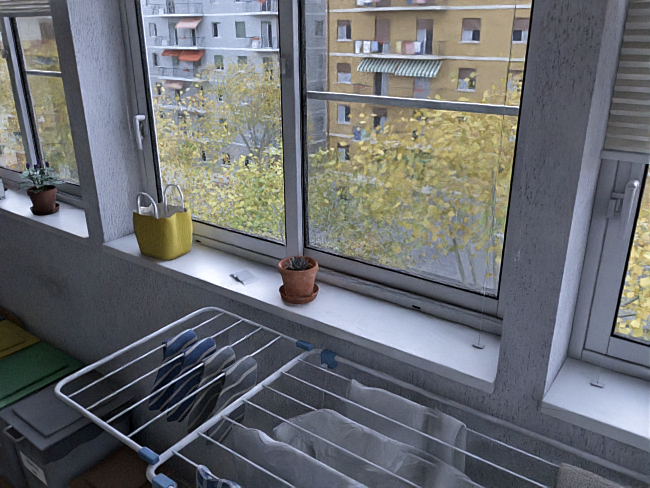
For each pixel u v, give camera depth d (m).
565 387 1.172
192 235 1.961
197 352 1.419
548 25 0.935
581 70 0.926
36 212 2.252
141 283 1.914
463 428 1.167
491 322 1.370
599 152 1.084
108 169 1.926
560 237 1.028
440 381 1.287
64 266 2.209
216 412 1.334
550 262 1.053
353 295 1.577
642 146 0.995
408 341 1.346
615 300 1.181
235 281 1.668
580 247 1.132
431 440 1.232
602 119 1.039
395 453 1.109
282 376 1.617
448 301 1.456
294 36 1.469
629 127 1.010
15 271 2.498
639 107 0.986
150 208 1.888
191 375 1.430
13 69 2.347
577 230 1.067
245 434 1.153
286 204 1.657
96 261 2.050
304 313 1.480
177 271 1.744
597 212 1.147
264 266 1.770
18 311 2.612
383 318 1.452
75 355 2.390
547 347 1.107
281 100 1.554
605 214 1.140
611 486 1.005
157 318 1.920
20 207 2.364
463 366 1.246
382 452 1.118
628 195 1.063
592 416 1.085
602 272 1.180
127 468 1.933
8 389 2.094
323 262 1.674
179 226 1.815
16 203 2.418
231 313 1.591
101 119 1.865
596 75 0.919
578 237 1.091
